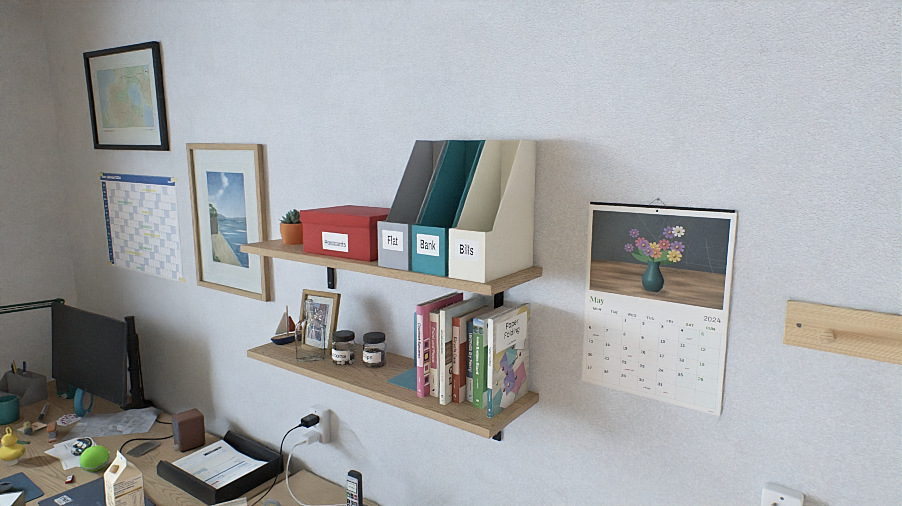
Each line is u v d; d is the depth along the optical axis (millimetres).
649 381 1267
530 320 1425
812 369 1090
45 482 1988
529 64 1333
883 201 996
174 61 2153
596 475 1379
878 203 1000
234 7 1912
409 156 1575
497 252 1246
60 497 1871
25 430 2299
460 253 1240
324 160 1770
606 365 1320
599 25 1229
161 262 2407
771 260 1103
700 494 1243
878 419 1044
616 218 1259
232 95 1985
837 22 999
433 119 1511
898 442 1032
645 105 1196
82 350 2354
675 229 1191
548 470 1455
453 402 1382
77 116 2646
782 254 1091
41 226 2768
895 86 967
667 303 1221
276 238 1957
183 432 2150
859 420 1060
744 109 1094
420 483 1721
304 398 1987
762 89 1073
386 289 1694
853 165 1012
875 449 1053
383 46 1574
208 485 1842
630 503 1339
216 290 2207
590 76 1254
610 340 1306
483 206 1351
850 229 1027
